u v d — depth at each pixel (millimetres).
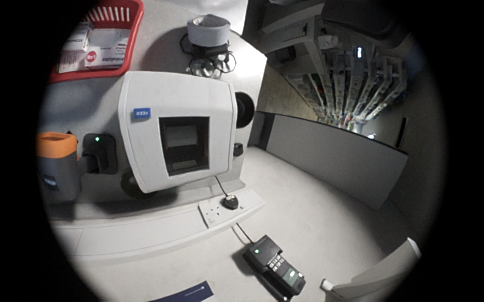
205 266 147
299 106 2568
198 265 145
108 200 156
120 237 96
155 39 122
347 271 106
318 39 579
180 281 98
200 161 294
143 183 115
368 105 1124
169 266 118
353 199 486
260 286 119
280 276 123
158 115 104
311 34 570
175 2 112
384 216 272
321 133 737
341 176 605
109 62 73
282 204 420
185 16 126
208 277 125
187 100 125
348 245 189
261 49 1114
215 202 305
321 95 1888
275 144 1133
